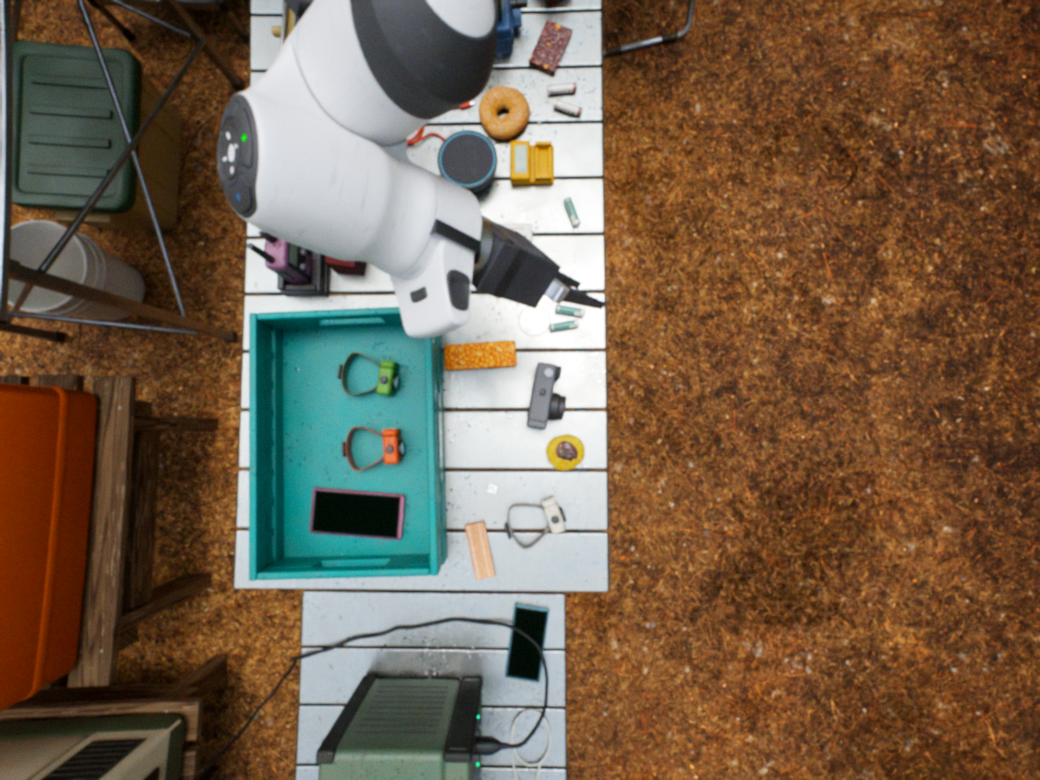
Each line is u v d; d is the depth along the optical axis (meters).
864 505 1.509
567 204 0.857
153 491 1.327
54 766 1.090
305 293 0.854
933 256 1.552
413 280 0.415
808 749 1.470
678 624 1.501
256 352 0.770
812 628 1.490
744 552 1.510
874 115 1.587
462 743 0.840
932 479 1.509
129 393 1.211
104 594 1.180
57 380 1.217
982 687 1.469
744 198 1.582
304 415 0.848
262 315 0.771
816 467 1.520
